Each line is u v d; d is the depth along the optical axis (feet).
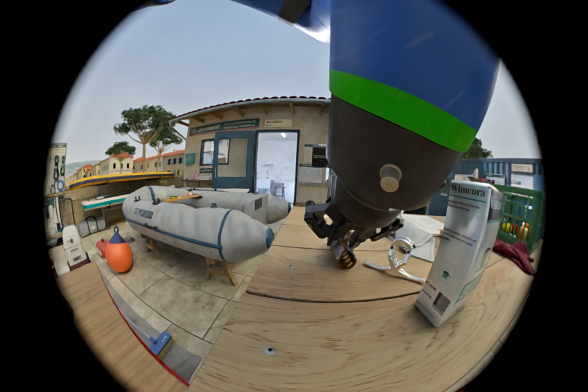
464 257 0.224
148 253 4.362
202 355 1.546
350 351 0.262
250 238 3.040
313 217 0.577
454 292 0.222
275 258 0.794
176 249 5.362
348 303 0.465
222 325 2.486
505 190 0.575
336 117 0.252
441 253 0.319
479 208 0.192
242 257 3.080
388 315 0.371
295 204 11.785
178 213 3.245
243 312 0.402
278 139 19.385
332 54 0.170
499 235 0.648
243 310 0.411
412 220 1.667
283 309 0.440
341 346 0.284
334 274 0.662
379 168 0.226
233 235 2.955
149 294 2.479
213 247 2.855
